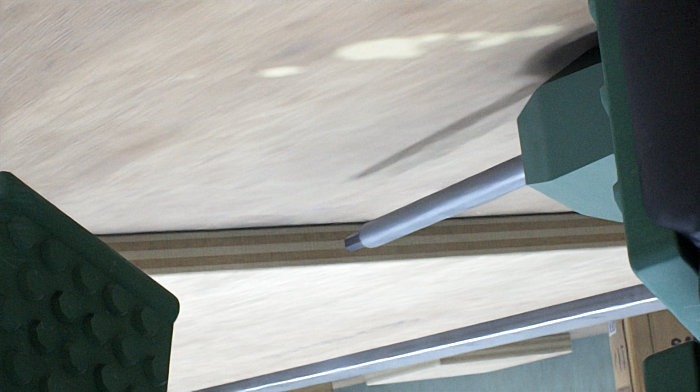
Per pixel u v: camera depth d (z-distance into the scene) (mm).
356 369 940
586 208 317
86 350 158
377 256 499
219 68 294
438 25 284
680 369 104
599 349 1219
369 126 361
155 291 169
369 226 408
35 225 158
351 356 925
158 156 365
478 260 522
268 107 330
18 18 249
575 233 533
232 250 478
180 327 617
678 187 111
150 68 288
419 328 760
